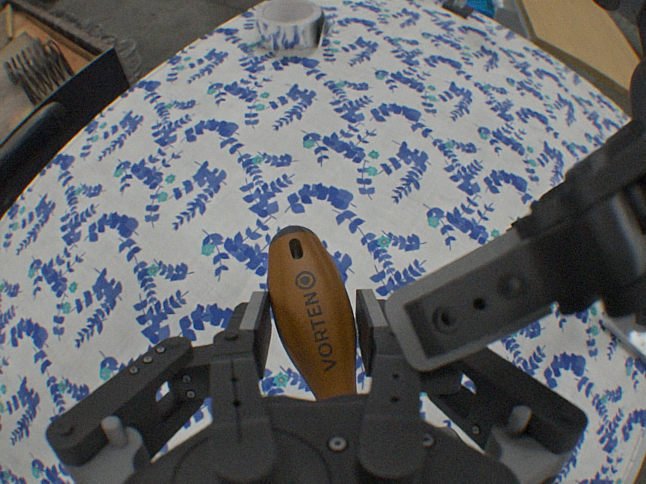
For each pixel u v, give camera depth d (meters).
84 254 0.337
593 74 0.711
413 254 0.355
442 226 0.371
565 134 0.456
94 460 0.059
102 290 0.322
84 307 0.313
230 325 0.126
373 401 0.071
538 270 0.061
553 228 0.055
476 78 0.489
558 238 0.053
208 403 0.285
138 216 0.360
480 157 0.416
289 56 0.482
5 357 0.276
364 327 0.128
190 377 0.100
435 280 0.079
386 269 0.347
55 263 0.330
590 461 0.257
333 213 0.371
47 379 0.275
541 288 0.061
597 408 0.284
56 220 0.353
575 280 0.052
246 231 0.358
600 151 0.064
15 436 0.239
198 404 0.104
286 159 0.398
